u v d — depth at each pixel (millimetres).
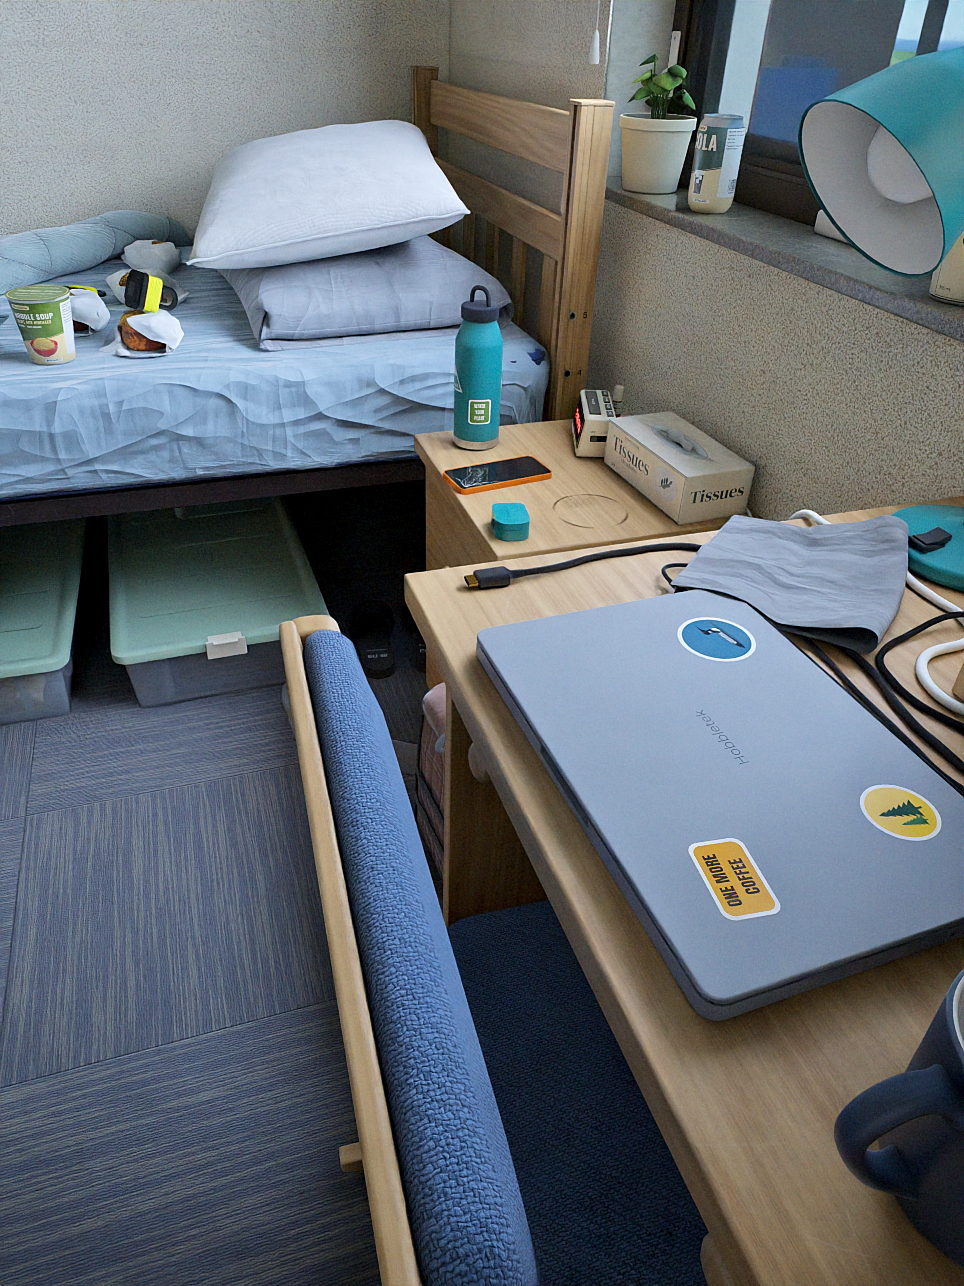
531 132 1612
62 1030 1214
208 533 2070
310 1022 1234
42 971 1288
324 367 1463
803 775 537
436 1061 347
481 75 2013
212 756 1667
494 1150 341
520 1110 693
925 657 661
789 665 629
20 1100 1136
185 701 1796
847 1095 396
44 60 1956
